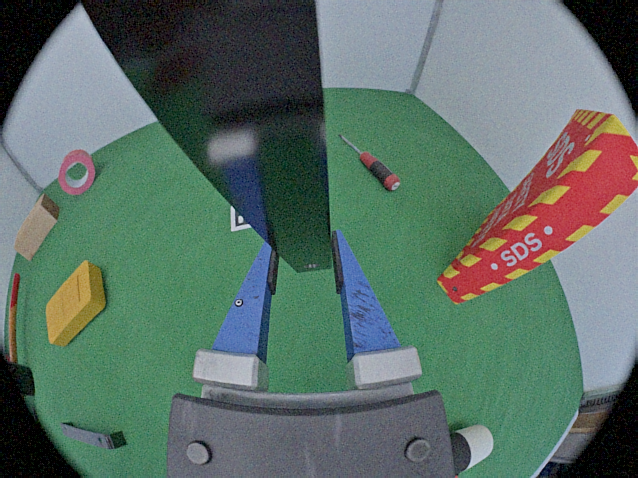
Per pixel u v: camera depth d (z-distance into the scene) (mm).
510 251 155
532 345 221
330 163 394
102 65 225
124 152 414
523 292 276
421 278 285
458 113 522
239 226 309
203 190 342
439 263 299
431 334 243
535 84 223
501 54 265
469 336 240
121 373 169
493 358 219
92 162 319
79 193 317
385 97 620
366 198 354
